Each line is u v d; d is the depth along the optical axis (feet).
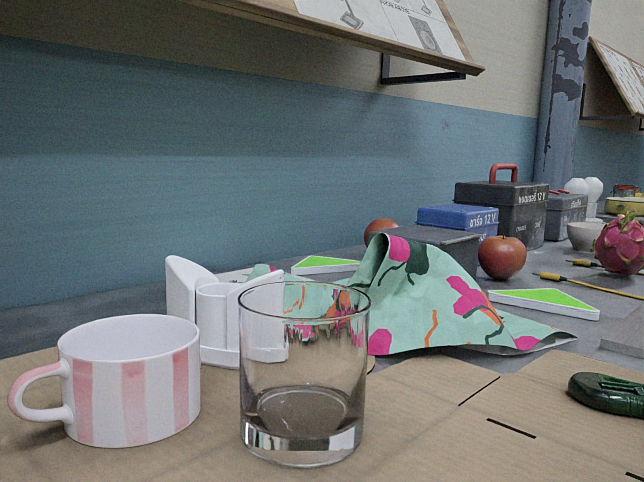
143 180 2.309
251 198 2.773
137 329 1.284
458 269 1.683
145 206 2.334
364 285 1.540
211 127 2.528
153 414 1.048
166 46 2.298
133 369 1.014
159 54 2.280
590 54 6.303
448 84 4.047
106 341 1.251
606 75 6.868
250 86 2.663
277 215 2.928
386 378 1.390
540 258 3.098
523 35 4.888
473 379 1.395
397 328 1.574
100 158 2.156
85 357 1.207
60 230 2.081
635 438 1.123
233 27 2.538
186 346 1.093
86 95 2.080
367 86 3.339
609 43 6.769
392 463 1.011
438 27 2.983
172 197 2.427
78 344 1.183
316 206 3.151
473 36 4.220
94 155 2.137
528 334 1.689
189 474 0.961
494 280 2.532
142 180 2.306
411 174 3.851
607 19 6.576
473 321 1.566
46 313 1.875
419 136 3.856
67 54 2.006
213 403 1.229
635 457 1.052
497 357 1.576
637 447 1.088
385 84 3.427
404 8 2.774
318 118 3.056
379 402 1.254
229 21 2.517
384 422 1.163
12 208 1.943
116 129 2.188
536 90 5.286
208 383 1.332
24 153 1.946
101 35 2.089
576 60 5.023
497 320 1.600
